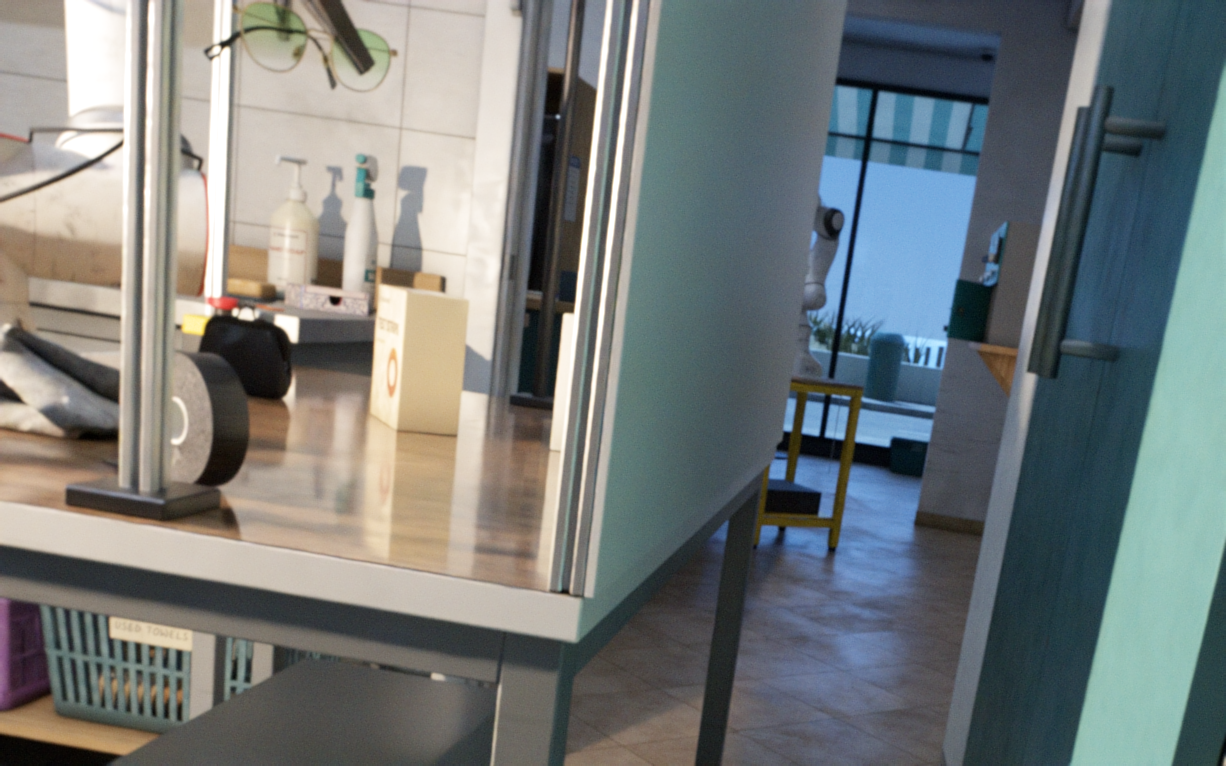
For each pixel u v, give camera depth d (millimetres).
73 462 825
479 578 676
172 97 675
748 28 848
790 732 3089
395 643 698
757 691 3382
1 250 1088
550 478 1053
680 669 3478
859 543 5913
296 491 839
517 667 693
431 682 1398
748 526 1633
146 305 690
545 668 691
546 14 2203
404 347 1181
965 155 10587
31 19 2258
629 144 613
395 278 2274
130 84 663
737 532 1636
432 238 2272
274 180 2278
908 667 3850
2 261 1091
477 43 2186
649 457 756
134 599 710
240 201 2294
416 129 2231
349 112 2236
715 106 776
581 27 1515
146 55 663
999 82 6186
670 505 860
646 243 649
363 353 2083
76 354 924
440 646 695
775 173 1118
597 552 662
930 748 3125
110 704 2051
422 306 1178
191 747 1128
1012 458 2063
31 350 912
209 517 726
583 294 632
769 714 3203
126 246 684
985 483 6648
